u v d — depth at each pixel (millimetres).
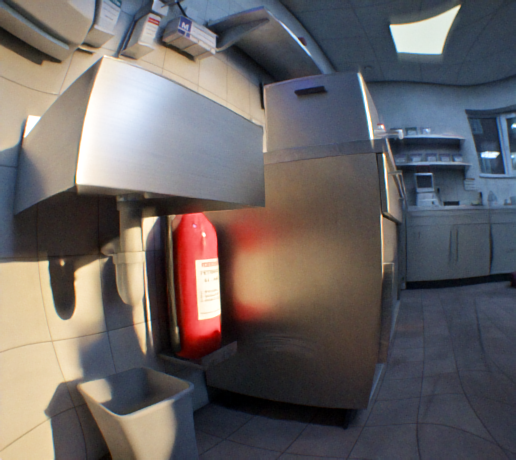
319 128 898
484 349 1035
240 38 1112
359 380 773
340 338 807
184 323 814
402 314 2127
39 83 477
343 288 808
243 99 1371
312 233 850
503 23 1987
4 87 421
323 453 645
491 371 849
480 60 2355
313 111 906
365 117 828
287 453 676
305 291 859
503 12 1900
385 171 755
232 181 532
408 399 862
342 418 861
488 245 2470
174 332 795
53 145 317
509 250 2312
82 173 278
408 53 2563
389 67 3110
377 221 765
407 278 3007
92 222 695
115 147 317
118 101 313
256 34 1188
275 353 901
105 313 711
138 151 349
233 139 539
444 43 2150
